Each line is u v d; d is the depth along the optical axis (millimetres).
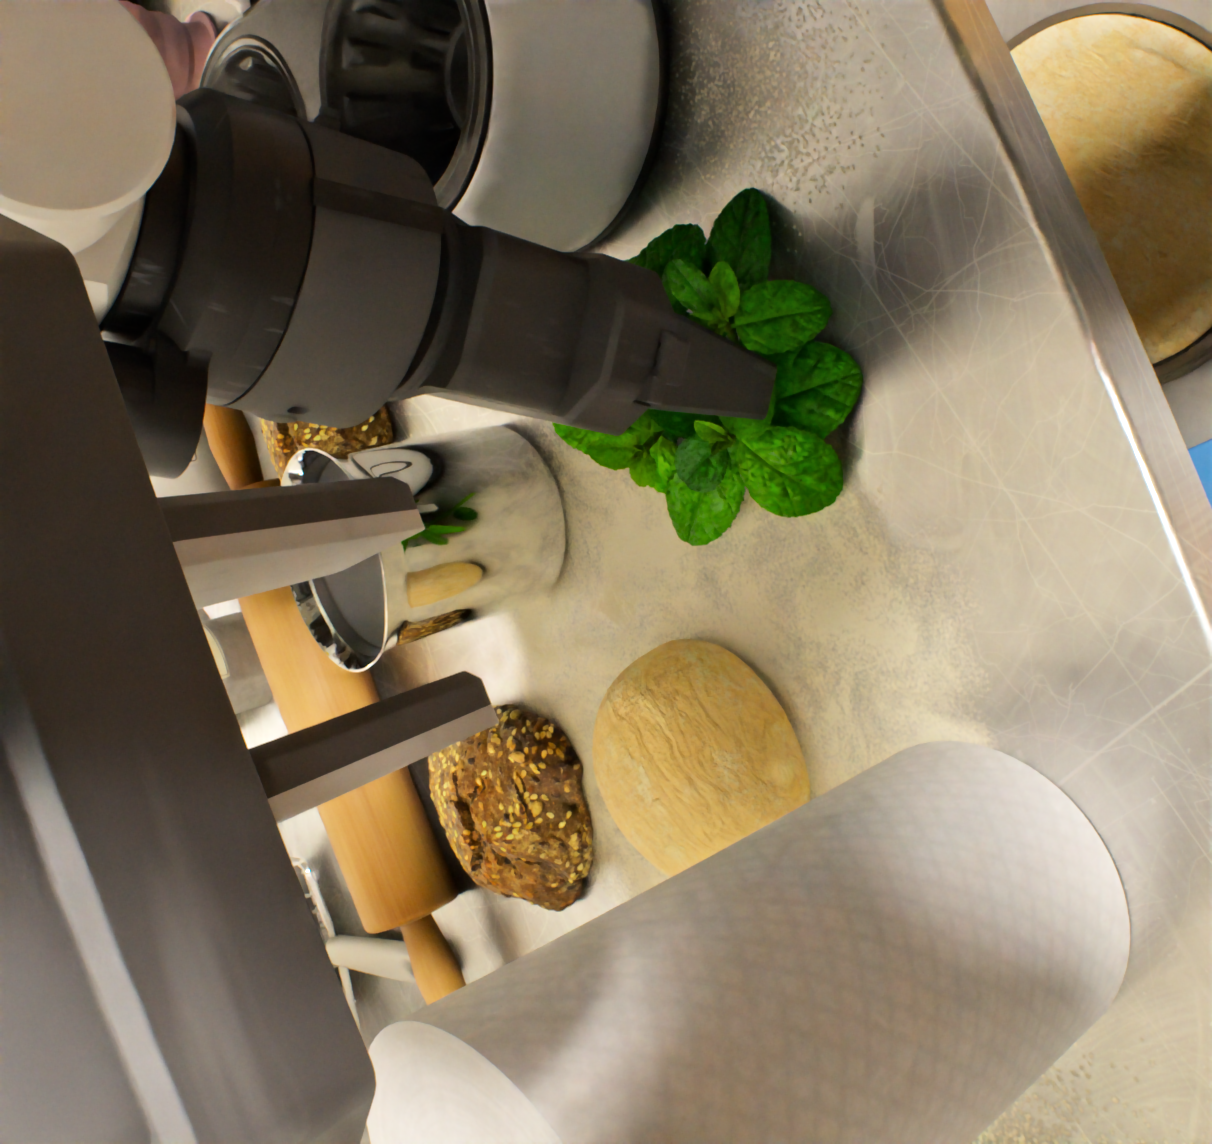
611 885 629
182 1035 104
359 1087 118
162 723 114
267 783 136
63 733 105
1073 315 376
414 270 347
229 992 110
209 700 119
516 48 430
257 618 731
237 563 149
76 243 282
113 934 103
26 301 116
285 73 532
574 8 439
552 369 386
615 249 519
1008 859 386
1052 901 385
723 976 322
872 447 446
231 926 113
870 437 446
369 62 509
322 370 347
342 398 360
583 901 652
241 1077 108
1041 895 384
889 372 433
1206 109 941
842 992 329
